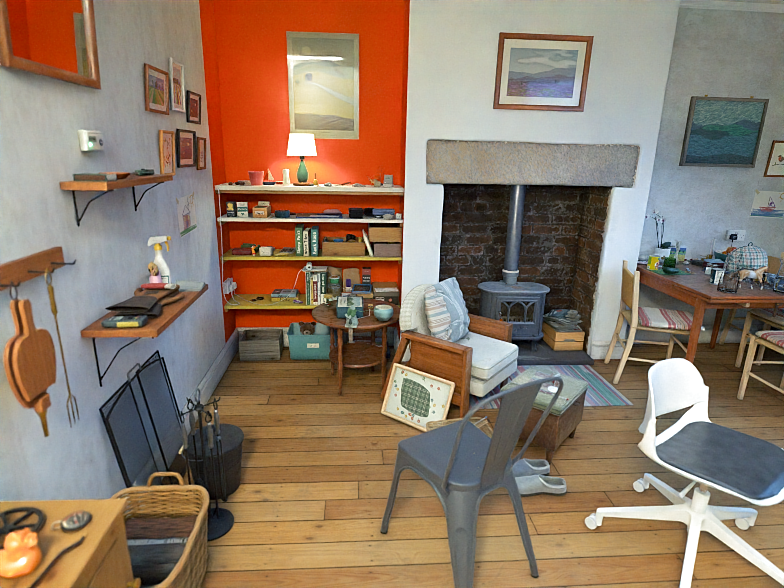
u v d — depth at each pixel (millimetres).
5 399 1302
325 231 3744
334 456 2545
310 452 2575
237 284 3817
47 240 1486
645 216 3760
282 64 3395
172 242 2527
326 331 3936
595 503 2231
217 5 3266
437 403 2773
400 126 3563
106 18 1838
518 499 1790
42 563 1051
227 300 3642
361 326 2951
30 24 1380
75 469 1634
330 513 2141
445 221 3895
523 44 3124
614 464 2519
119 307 1813
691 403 2065
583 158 3401
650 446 1799
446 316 2869
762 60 3595
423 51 3115
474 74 3174
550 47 3140
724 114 3664
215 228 3323
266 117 3486
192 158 2817
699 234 3949
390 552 1936
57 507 1217
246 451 2572
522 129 3292
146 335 1681
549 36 3103
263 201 3568
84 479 1689
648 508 1985
